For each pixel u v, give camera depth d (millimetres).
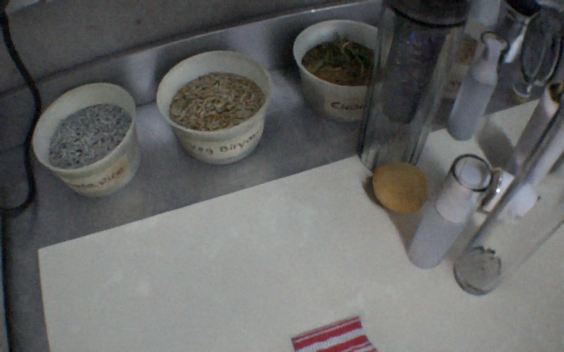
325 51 497
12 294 367
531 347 338
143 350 345
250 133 434
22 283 375
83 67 442
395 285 383
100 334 351
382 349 348
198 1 447
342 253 403
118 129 432
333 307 372
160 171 458
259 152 473
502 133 490
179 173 457
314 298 377
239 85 465
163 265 394
